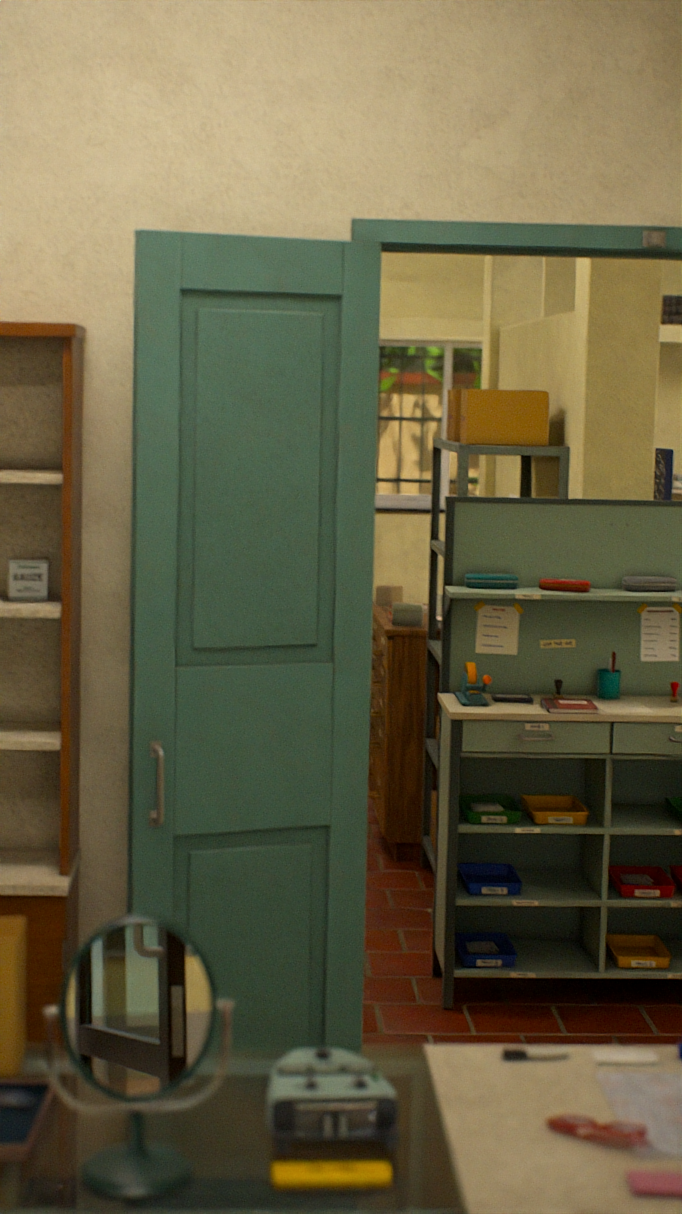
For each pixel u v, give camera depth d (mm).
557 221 3884
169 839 3794
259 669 3830
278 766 3869
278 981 3926
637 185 3884
